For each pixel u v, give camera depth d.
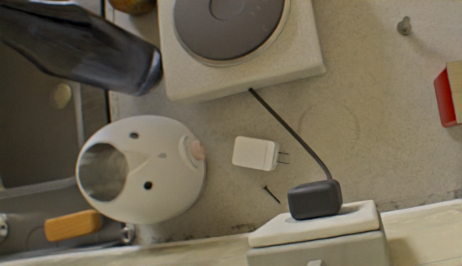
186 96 0.421
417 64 0.482
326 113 0.480
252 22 0.407
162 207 0.395
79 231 0.441
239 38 0.407
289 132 0.457
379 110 0.480
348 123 0.480
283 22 0.415
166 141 0.398
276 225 0.236
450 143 0.477
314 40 0.417
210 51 0.407
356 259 0.209
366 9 0.485
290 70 0.419
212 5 0.411
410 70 0.482
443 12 0.484
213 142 0.480
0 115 0.643
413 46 0.483
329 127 0.480
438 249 0.246
